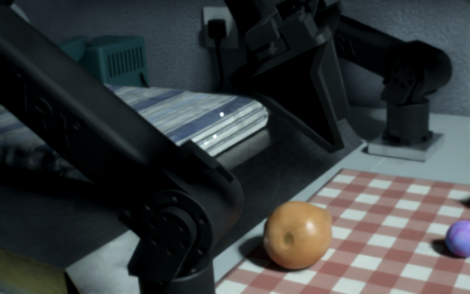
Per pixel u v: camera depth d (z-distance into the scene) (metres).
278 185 0.785
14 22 0.489
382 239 0.668
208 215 0.437
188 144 0.485
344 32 0.938
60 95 0.456
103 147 0.455
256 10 0.383
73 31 1.549
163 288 0.471
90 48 1.237
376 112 1.129
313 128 0.392
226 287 0.595
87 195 0.697
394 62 0.872
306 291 0.581
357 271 0.609
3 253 0.590
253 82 0.378
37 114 0.467
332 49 0.447
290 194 0.790
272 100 0.379
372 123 1.067
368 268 0.613
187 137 0.752
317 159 0.870
